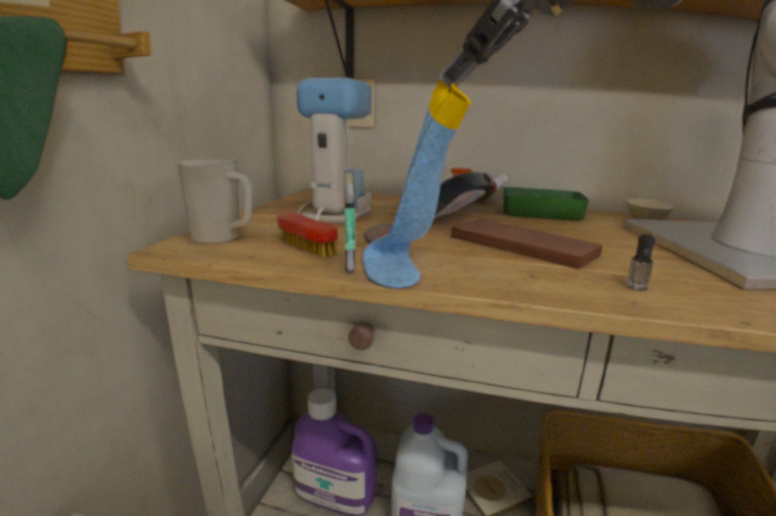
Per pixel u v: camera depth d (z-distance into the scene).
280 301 0.605
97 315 0.681
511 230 0.714
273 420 1.331
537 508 0.949
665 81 0.884
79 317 0.647
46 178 0.568
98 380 0.691
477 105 1.003
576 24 0.896
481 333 0.541
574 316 0.469
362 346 0.555
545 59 0.935
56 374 0.611
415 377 0.589
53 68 0.468
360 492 0.950
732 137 0.880
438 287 0.521
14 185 0.450
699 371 0.484
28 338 0.563
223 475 0.770
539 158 1.004
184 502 0.934
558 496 0.949
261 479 1.249
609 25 0.879
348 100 0.731
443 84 0.471
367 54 1.030
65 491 0.629
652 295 0.512
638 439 0.985
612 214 0.953
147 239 0.774
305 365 1.372
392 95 1.045
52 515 0.602
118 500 0.742
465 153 1.044
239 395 1.130
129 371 0.758
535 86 0.958
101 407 0.699
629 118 0.927
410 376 0.591
